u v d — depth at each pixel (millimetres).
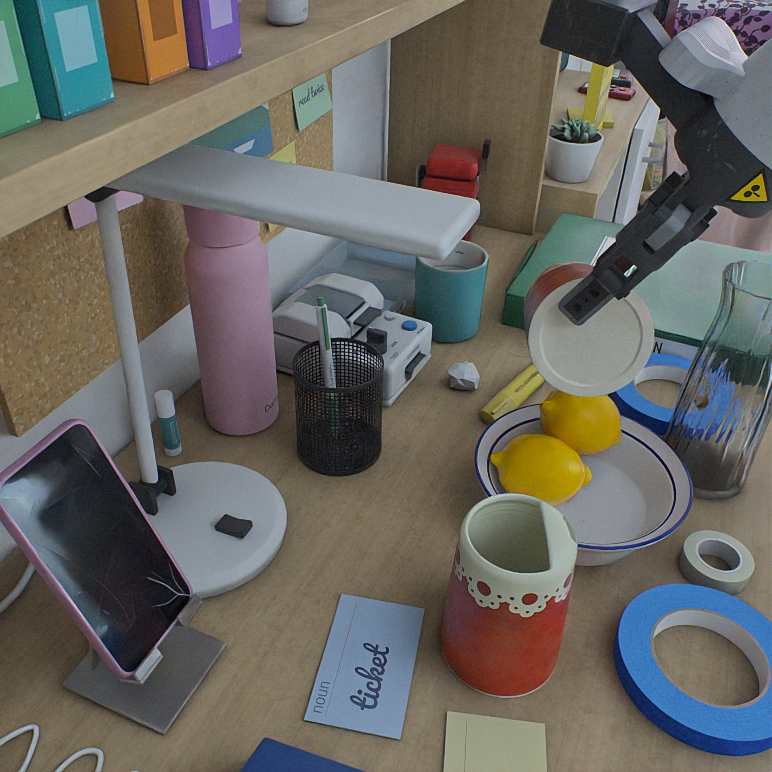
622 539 631
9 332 545
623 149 1291
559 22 446
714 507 681
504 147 1067
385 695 524
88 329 621
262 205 399
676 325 847
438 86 1058
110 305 638
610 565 624
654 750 499
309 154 897
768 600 600
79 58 287
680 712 502
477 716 513
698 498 689
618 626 561
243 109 356
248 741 497
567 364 536
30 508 433
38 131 278
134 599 487
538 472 624
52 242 561
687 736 499
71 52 283
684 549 616
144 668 479
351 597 589
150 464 612
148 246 665
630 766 490
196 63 350
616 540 630
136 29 316
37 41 272
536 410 712
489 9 978
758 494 696
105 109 301
